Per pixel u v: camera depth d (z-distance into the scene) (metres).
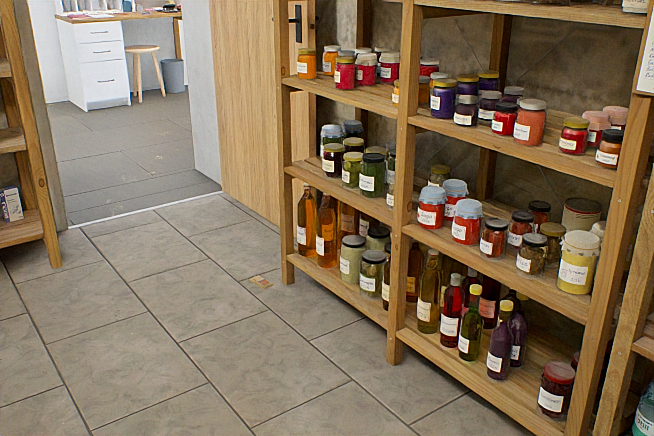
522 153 1.455
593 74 1.715
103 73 5.223
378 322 2.107
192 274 2.676
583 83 1.748
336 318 2.367
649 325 1.398
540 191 1.958
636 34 1.594
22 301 2.479
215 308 2.429
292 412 1.890
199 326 2.315
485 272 1.644
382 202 2.060
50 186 2.975
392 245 1.940
